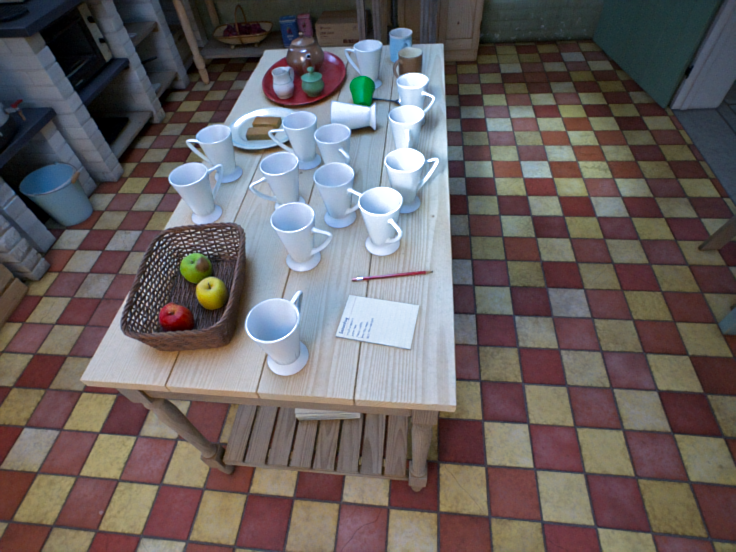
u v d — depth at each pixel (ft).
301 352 2.675
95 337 6.125
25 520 4.641
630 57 9.403
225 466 4.560
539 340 5.540
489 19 10.775
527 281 6.158
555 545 4.114
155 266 3.318
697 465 4.461
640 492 4.353
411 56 4.808
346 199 3.243
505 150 8.175
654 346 5.354
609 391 5.037
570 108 8.934
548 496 4.387
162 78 10.308
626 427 4.759
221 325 2.532
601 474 4.487
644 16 8.852
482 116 8.989
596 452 4.618
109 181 8.516
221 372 2.683
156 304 2.925
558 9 10.452
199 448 4.052
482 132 8.616
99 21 8.210
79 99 7.482
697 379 5.044
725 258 6.141
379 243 3.149
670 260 6.195
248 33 10.469
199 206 3.455
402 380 2.554
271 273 3.177
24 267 6.650
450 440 4.827
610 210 6.936
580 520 4.230
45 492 4.809
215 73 11.313
